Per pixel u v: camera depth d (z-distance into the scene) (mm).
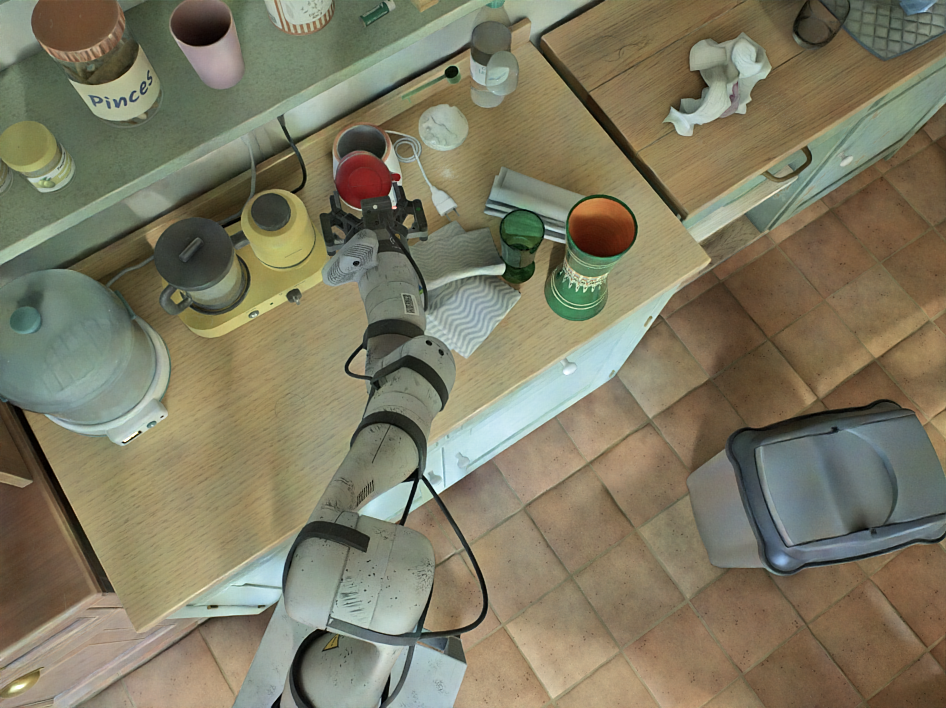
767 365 2287
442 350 864
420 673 1183
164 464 1271
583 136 1473
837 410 1760
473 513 2143
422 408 787
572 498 2160
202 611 1479
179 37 899
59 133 931
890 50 1559
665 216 1423
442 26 1007
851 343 2312
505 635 2047
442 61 1478
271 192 1256
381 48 975
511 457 2192
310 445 1284
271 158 1386
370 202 922
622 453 2200
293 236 1243
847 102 1527
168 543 1233
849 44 1569
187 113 942
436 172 1445
